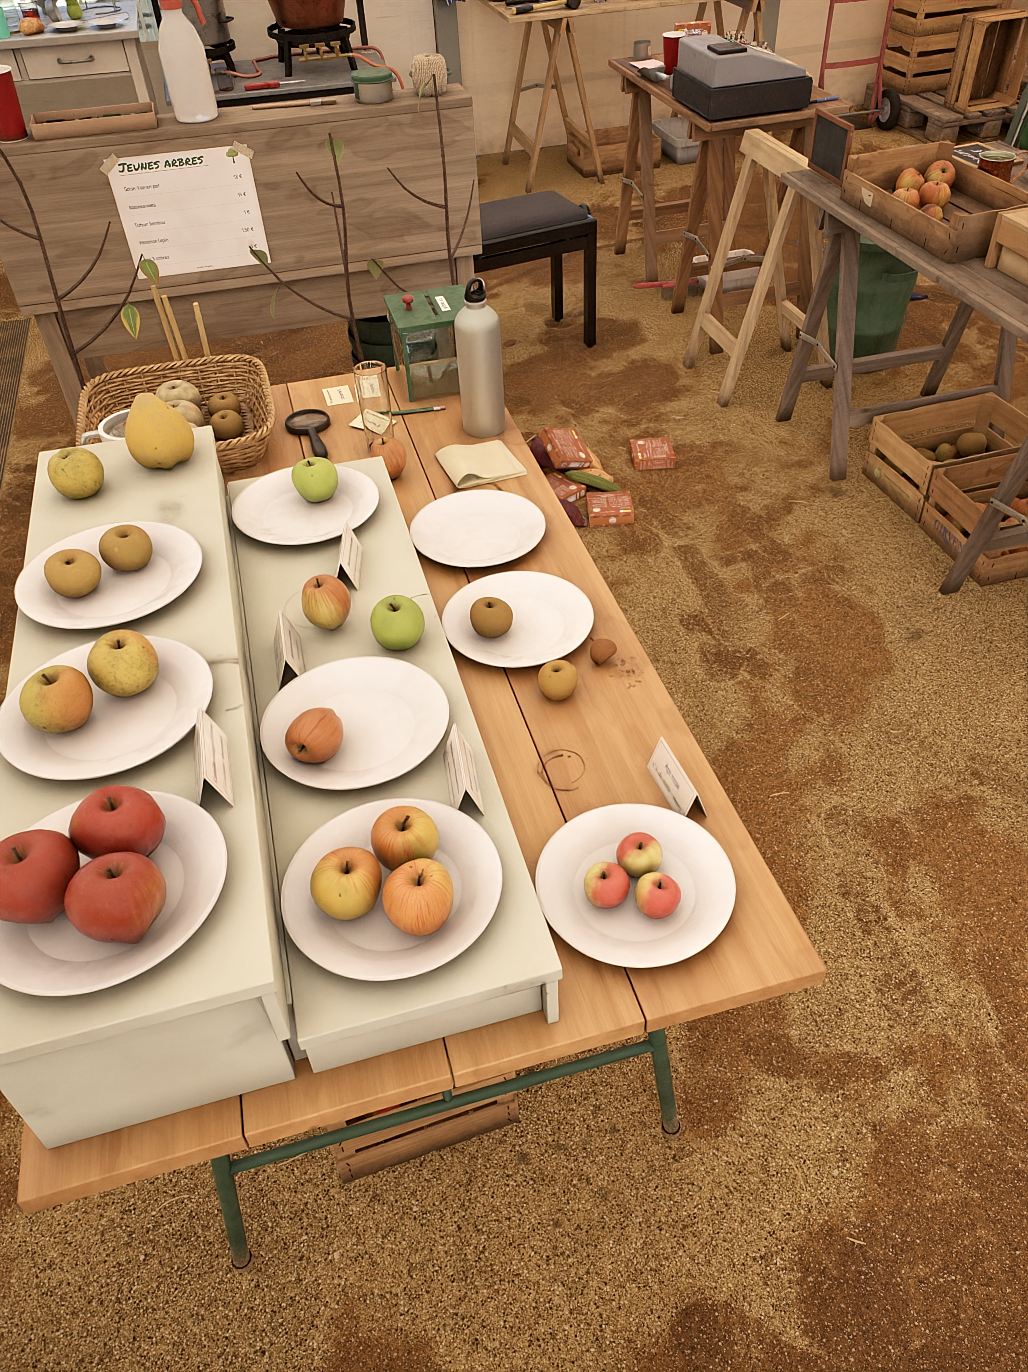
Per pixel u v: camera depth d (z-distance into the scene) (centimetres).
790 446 333.0
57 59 435.3
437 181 242.4
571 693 137.7
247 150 227.6
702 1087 177.1
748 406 353.7
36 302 236.1
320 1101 99.1
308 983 97.2
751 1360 147.9
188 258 238.5
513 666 141.4
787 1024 185.1
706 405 355.5
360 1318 153.6
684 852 118.5
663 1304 153.3
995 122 548.5
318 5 464.7
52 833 89.6
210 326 252.2
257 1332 152.8
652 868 114.5
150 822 91.9
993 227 241.2
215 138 224.7
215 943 89.1
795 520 302.0
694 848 118.2
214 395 196.4
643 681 141.1
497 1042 102.8
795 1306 152.6
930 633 262.4
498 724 136.0
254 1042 94.9
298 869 105.0
